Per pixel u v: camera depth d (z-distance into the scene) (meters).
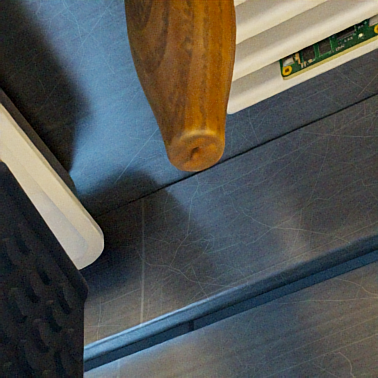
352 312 0.429
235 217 0.461
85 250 0.457
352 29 0.367
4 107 0.395
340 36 0.368
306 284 0.456
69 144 0.450
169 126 0.181
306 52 0.372
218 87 0.183
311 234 0.438
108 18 0.389
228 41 0.187
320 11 0.367
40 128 0.437
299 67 0.371
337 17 0.363
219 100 0.182
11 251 0.091
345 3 0.363
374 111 0.449
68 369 0.093
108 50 0.403
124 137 0.452
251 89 0.391
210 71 0.182
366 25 0.366
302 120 0.461
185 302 0.454
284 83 0.387
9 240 0.091
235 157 0.475
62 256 0.103
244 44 0.378
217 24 0.185
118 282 0.477
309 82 0.439
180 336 0.465
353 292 0.433
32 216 0.099
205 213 0.469
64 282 0.102
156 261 0.471
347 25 0.365
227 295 0.448
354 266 0.448
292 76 0.372
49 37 0.392
